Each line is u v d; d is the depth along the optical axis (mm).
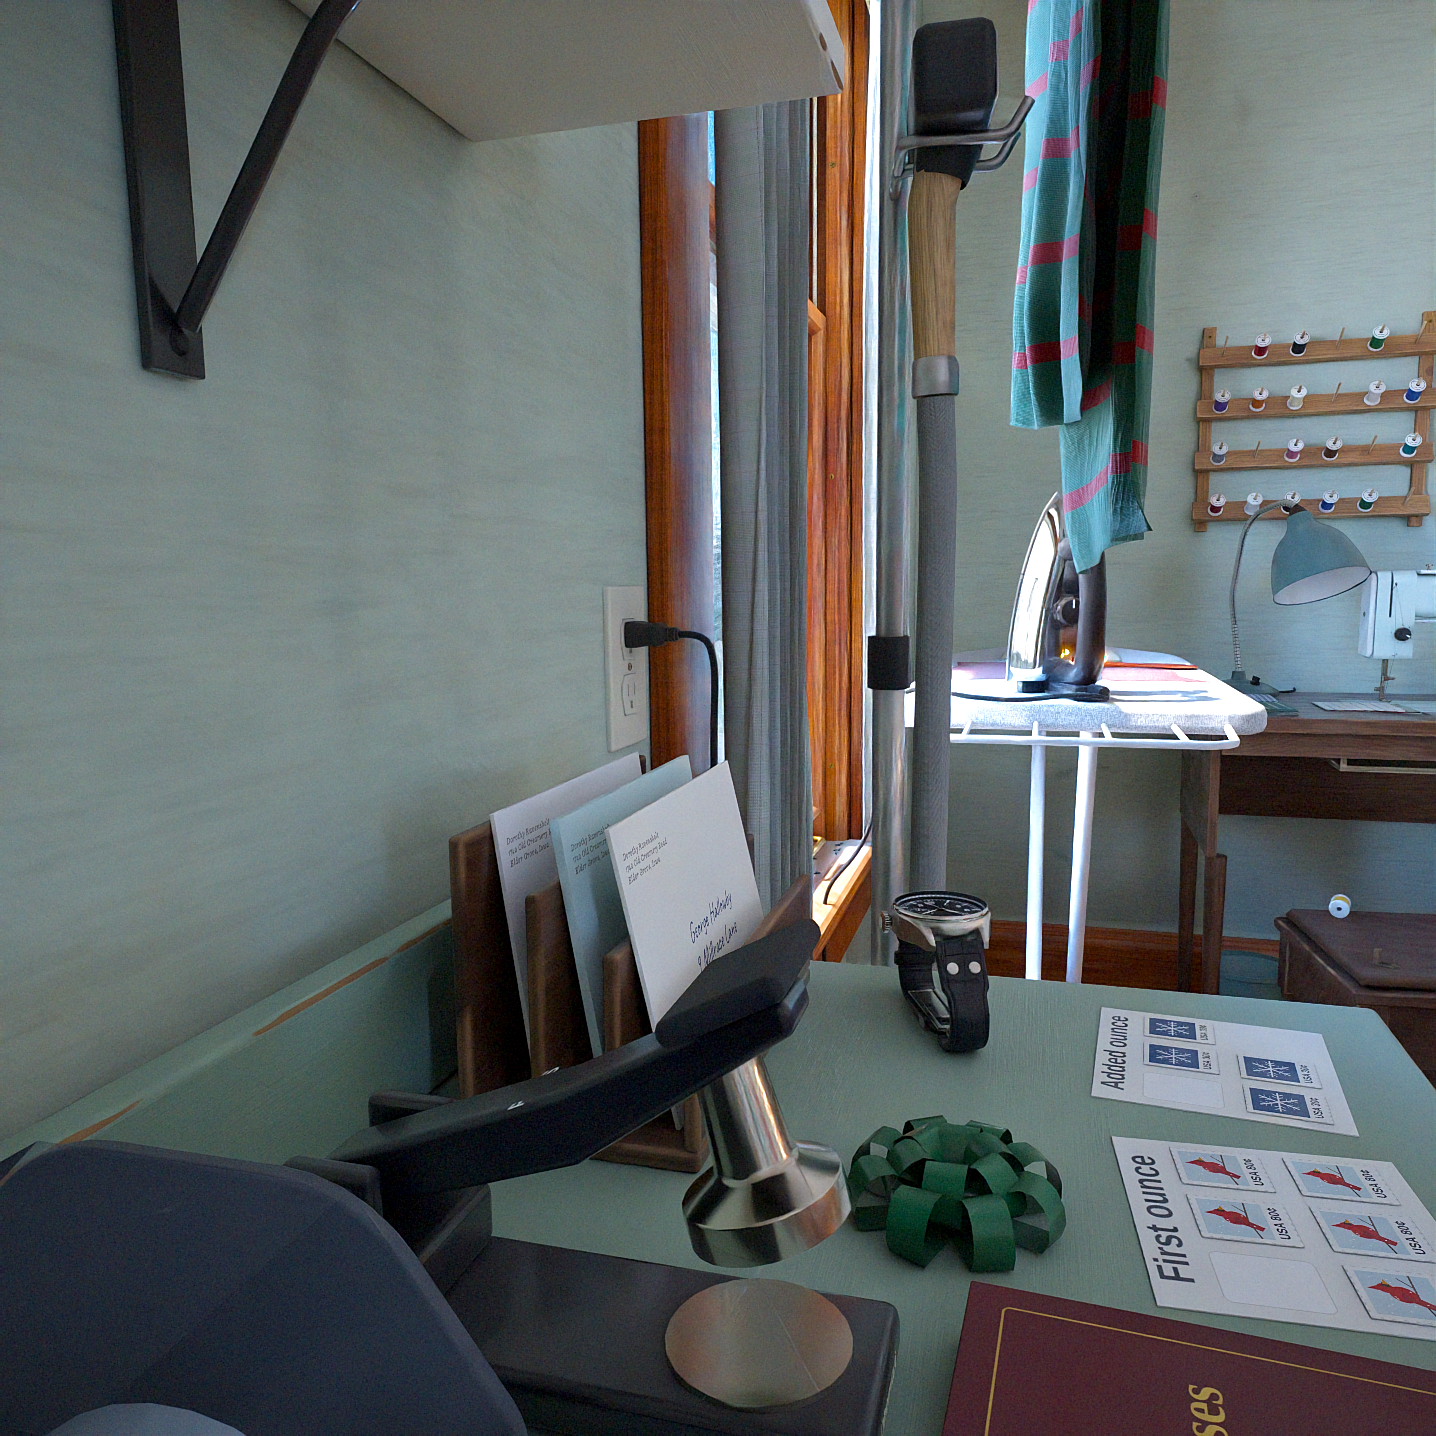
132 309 362
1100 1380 271
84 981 350
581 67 481
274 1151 365
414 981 444
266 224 422
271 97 423
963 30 651
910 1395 289
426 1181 295
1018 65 2379
